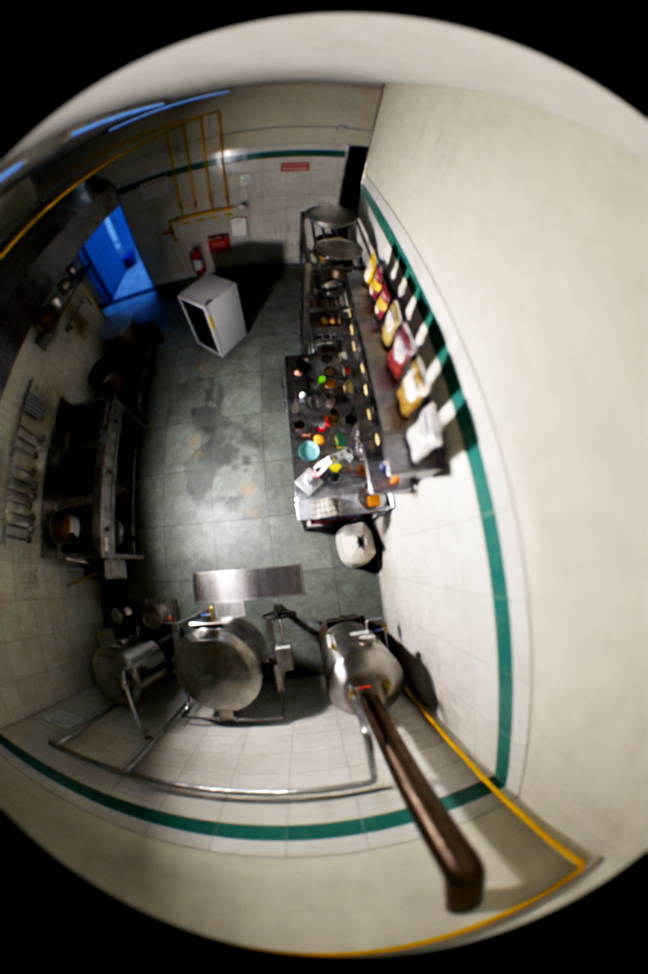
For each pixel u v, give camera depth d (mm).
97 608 2099
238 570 2592
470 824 472
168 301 3272
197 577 2517
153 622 2201
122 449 2414
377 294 1351
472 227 666
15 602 1039
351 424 2132
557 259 425
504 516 842
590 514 510
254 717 1577
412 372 1073
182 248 2757
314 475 1937
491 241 615
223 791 717
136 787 595
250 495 2782
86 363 2167
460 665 1143
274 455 2908
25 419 1348
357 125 1442
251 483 2811
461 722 1084
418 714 1450
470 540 1061
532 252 489
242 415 2970
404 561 1885
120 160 998
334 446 2102
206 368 3060
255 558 2644
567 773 380
